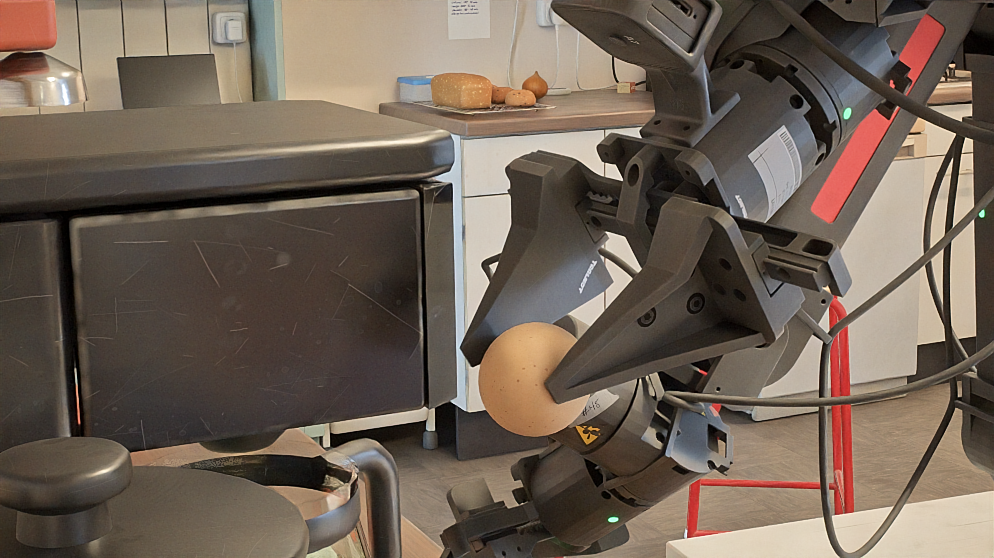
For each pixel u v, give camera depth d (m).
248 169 0.593
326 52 4.275
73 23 3.956
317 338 0.618
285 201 0.603
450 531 0.853
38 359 0.572
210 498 0.426
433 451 4.180
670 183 0.596
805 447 4.159
